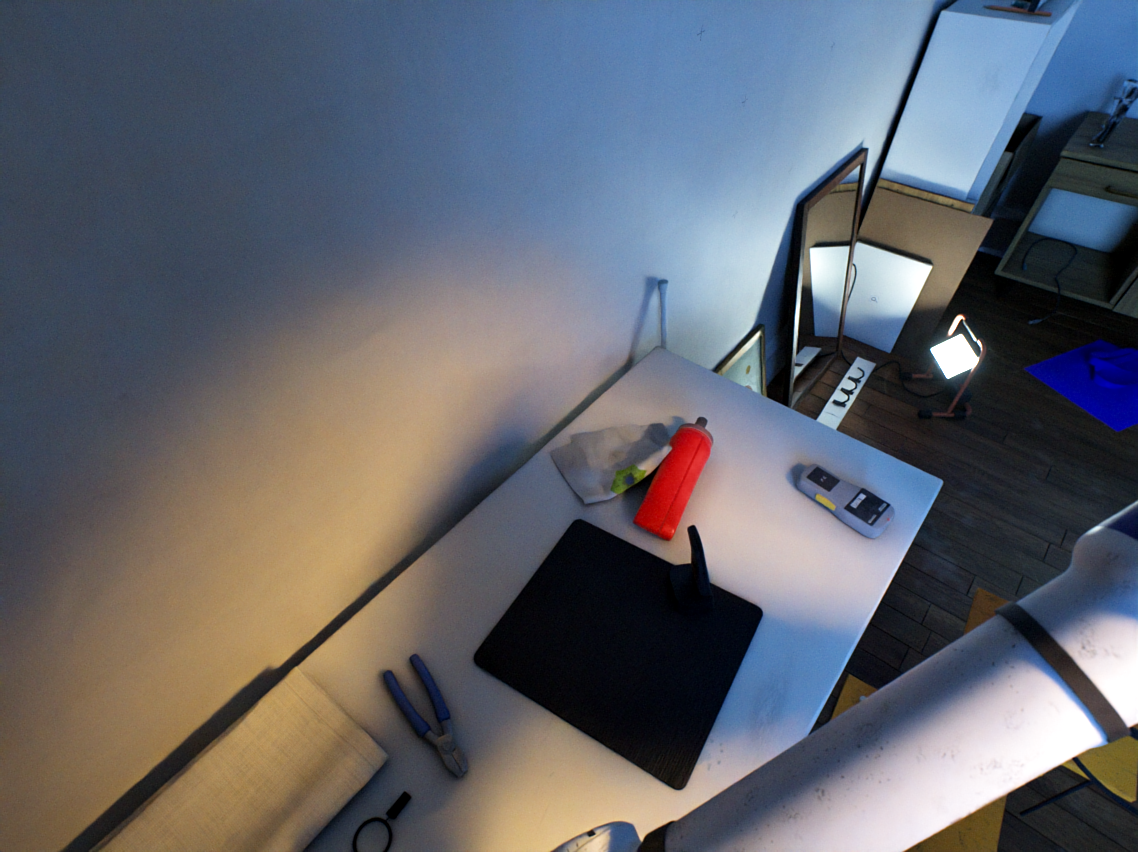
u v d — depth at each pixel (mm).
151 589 705
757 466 1156
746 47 1172
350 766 799
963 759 413
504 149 814
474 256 863
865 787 431
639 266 1240
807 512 1086
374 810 789
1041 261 2659
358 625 955
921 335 2413
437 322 867
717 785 804
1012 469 2107
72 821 776
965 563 1870
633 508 1096
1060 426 2235
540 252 973
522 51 763
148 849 749
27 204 470
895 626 1740
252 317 648
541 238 959
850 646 926
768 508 1093
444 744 827
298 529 842
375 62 625
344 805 781
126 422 598
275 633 902
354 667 912
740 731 848
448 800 796
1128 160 2205
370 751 812
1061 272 2603
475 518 1085
